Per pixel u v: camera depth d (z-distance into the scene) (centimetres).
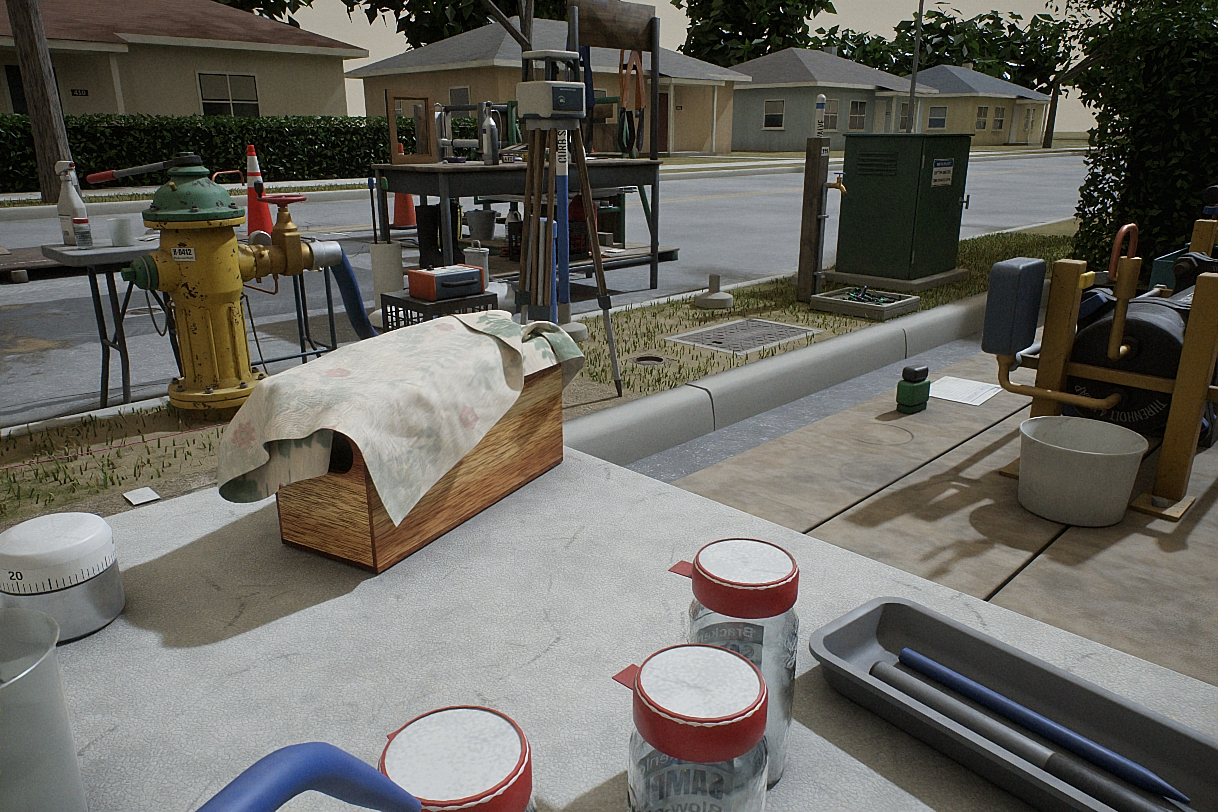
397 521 55.8
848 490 105.2
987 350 105.8
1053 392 105.0
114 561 51.8
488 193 475.9
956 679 44.2
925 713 39.6
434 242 498.7
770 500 102.4
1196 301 94.9
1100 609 79.0
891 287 498.9
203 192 259.1
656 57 541.2
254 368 294.3
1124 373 103.2
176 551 60.3
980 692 43.3
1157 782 37.3
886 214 497.7
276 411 54.4
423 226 494.5
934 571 85.9
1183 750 38.3
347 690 45.3
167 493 221.9
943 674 44.8
